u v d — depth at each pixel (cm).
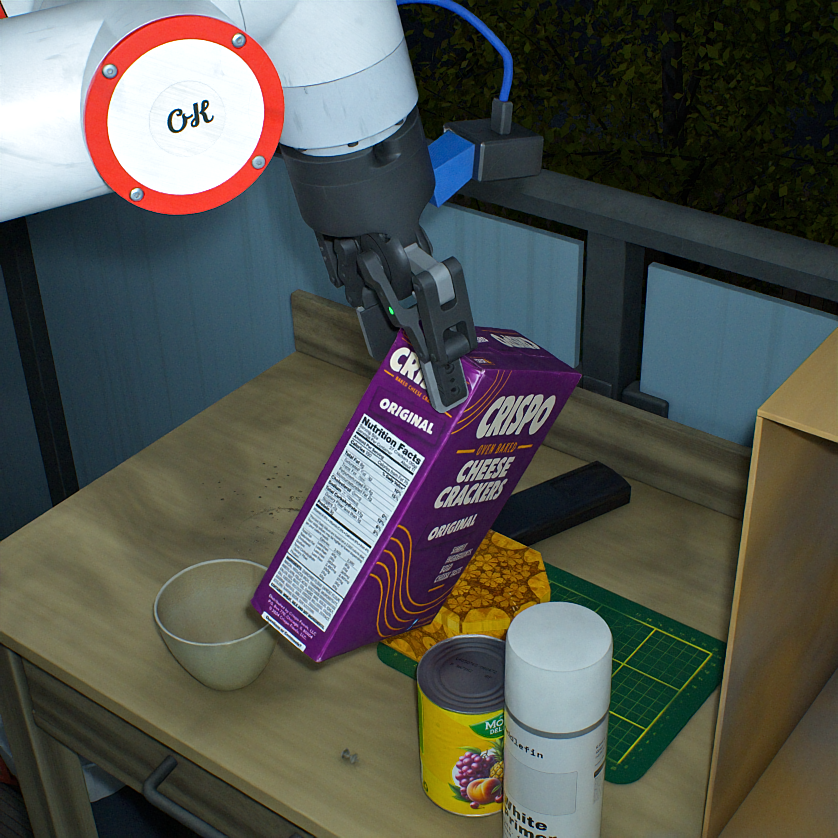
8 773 210.8
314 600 85.2
